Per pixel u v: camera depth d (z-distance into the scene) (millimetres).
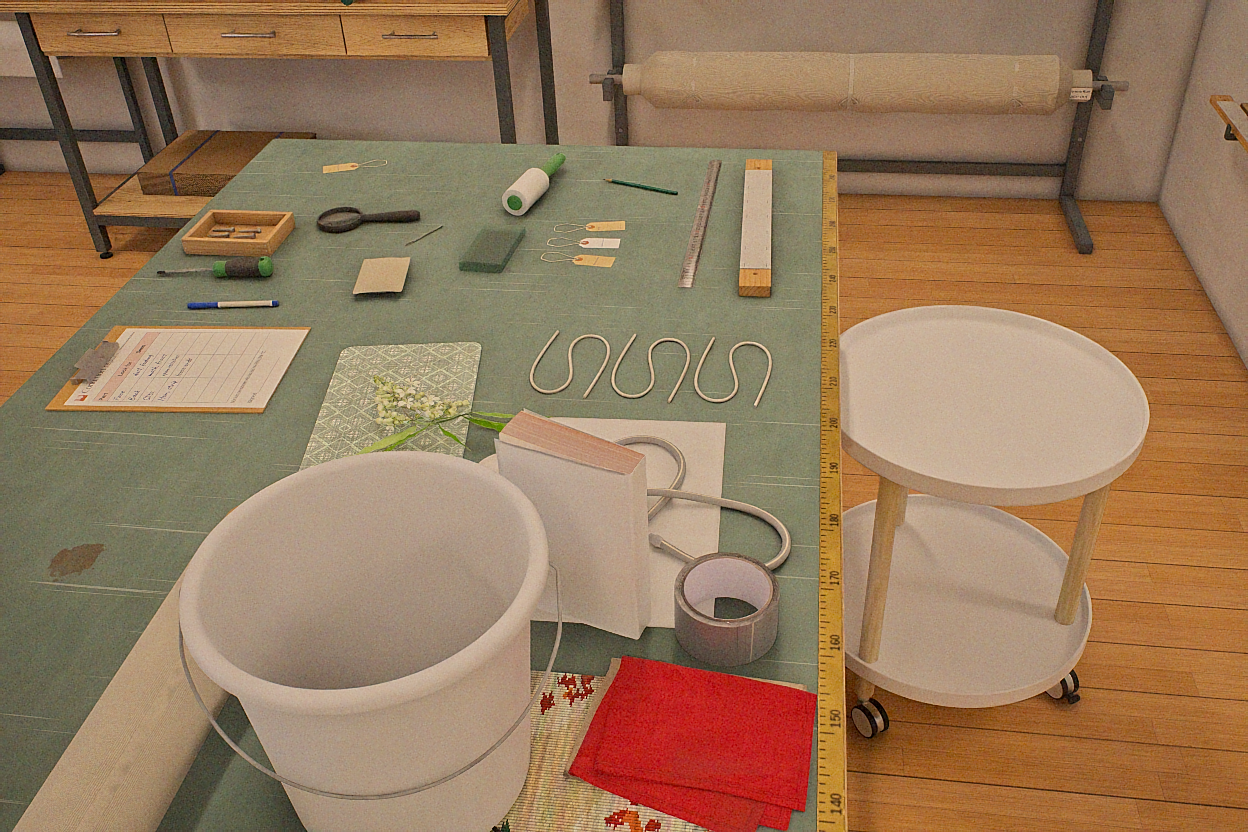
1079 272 3650
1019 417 1927
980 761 2144
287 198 2185
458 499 1048
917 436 1894
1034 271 3666
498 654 899
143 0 3369
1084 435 1880
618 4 3856
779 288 1833
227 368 1690
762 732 1106
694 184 2170
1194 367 3188
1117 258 3716
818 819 1036
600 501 1127
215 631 926
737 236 1987
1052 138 3965
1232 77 3395
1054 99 3573
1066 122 3926
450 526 1070
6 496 1465
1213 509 2700
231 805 1071
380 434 1543
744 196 2068
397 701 822
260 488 1459
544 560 927
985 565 2310
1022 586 2258
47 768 1113
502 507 1009
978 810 2059
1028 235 3870
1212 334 3323
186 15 3412
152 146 4492
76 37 3505
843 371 2060
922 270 3698
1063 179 4019
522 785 1055
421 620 1140
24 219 4265
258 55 3475
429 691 830
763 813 1040
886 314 2160
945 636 2157
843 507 2754
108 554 1366
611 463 1105
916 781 2113
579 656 1207
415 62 4135
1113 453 1838
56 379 1688
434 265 1940
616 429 1535
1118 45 3755
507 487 1002
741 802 1046
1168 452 2882
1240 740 2162
